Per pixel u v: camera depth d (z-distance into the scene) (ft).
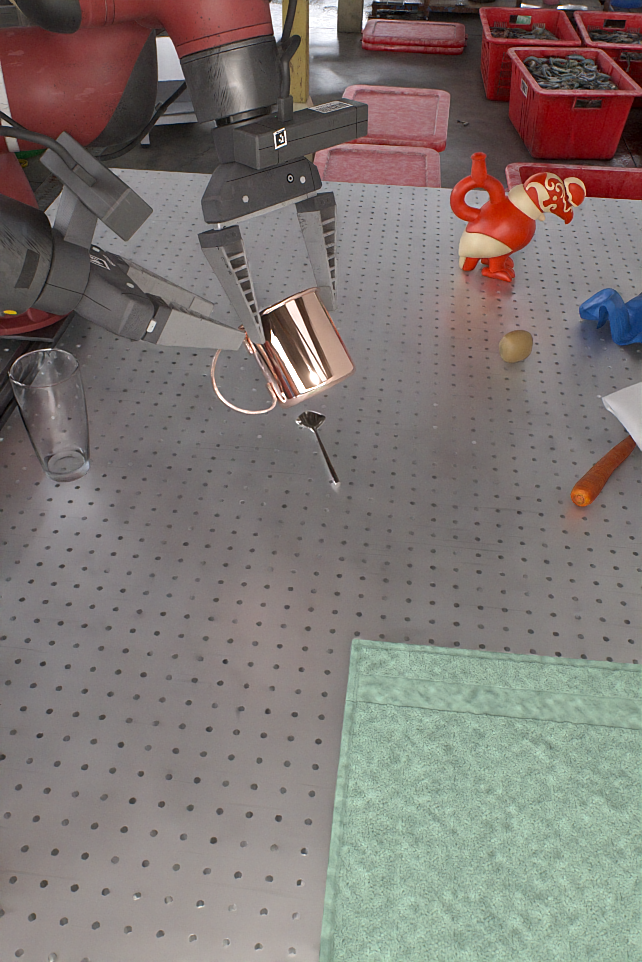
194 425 3.635
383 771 2.415
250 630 2.806
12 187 3.707
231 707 2.583
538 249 4.946
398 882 2.181
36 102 3.207
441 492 3.335
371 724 2.530
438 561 3.055
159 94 12.995
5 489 3.310
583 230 5.148
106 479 3.363
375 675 2.662
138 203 1.902
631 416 3.449
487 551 3.096
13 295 1.949
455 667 2.690
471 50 17.382
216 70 2.243
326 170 9.563
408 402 3.785
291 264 4.759
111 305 2.067
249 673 2.677
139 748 2.474
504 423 3.679
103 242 4.929
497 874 2.201
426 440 3.582
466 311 4.396
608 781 2.402
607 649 2.770
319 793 2.377
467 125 13.989
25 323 3.952
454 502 3.293
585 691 2.629
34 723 2.531
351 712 2.560
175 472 3.402
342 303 4.441
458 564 3.045
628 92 12.067
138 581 2.961
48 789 2.386
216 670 2.684
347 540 3.128
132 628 2.805
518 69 13.370
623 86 12.673
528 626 2.837
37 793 2.364
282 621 2.837
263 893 2.169
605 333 4.253
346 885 2.174
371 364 4.010
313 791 2.385
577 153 12.793
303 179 2.509
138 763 2.437
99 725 2.529
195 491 3.318
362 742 2.484
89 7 2.092
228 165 2.385
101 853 2.240
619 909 2.139
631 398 3.537
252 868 2.216
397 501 3.292
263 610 2.871
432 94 11.620
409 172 9.556
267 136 2.124
